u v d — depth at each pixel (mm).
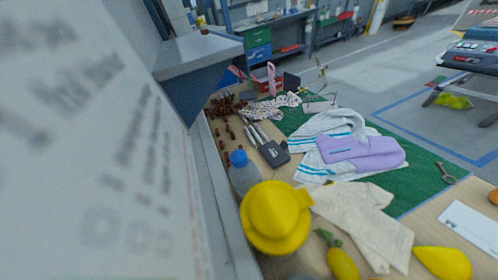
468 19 2769
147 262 86
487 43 966
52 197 57
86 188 71
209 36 481
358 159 394
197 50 342
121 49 180
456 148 1247
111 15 206
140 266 81
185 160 239
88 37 124
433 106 1629
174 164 188
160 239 105
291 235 200
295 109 652
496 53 915
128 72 171
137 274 77
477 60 970
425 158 386
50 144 64
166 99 303
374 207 314
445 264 234
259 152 516
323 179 383
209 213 257
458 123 1415
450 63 1043
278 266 292
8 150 51
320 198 342
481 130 1318
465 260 230
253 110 709
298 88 543
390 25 3956
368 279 257
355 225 301
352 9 3531
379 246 279
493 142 1223
